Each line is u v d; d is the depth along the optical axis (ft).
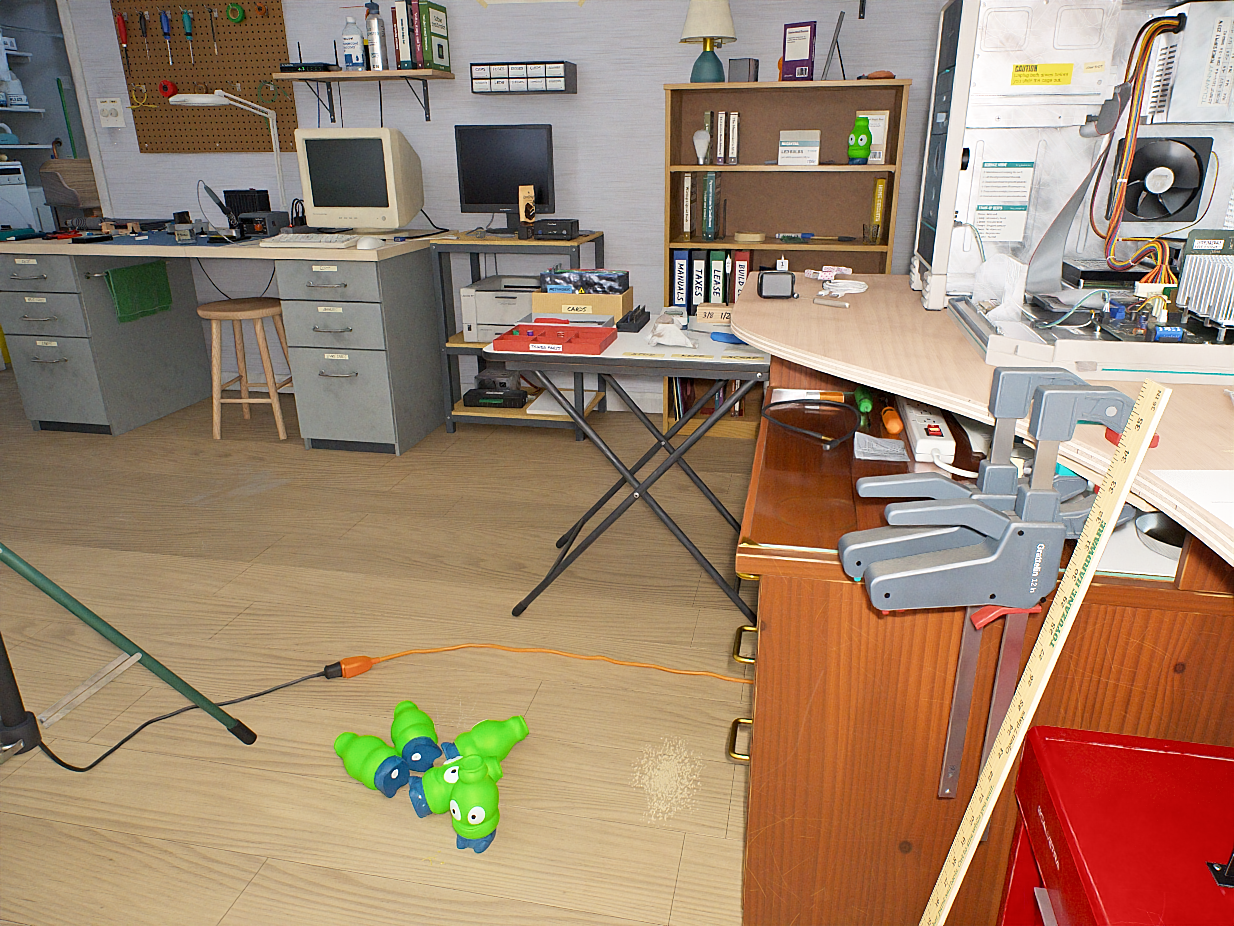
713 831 4.548
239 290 12.287
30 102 19.649
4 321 10.453
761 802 3.336
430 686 5.783
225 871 4.320
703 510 8.520
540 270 11.279
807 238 10.193
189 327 11.982
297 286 9.486
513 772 4.986
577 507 8.611
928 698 3.027
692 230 10.254
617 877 4.268
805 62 9.051
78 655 6.165
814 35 8.937
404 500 8.811
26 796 4.829
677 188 10.187
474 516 8.420
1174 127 4.097
